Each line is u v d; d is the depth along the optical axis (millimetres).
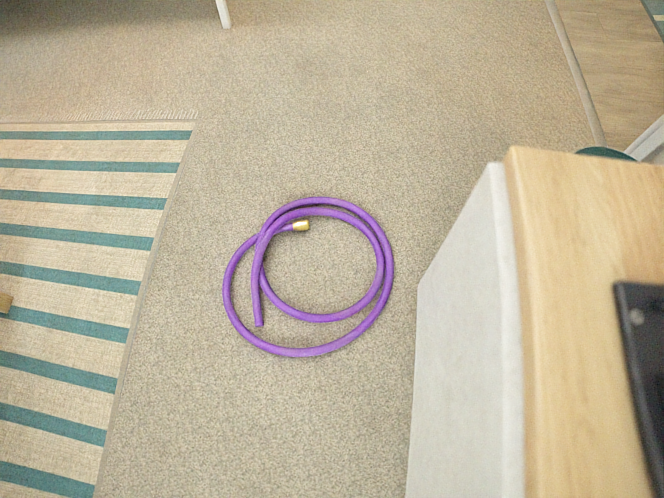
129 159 979
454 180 892
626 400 226
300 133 978
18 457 671
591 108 975
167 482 649
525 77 1037
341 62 1089
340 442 669
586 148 607
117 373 740
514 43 1107
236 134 990
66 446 678
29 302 818
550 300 261
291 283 808
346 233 849
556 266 271
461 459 326
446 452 375
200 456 668
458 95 1011
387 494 623
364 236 844
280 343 755
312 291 798
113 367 746
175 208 904
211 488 642
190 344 763
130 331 779
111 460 668
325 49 1120
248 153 960
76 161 993
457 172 901
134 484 648
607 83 1019
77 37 1271
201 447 676
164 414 705
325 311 778
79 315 799
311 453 663
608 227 282
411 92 1022
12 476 656
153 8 1306
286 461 659
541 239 282
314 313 778
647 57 1062
